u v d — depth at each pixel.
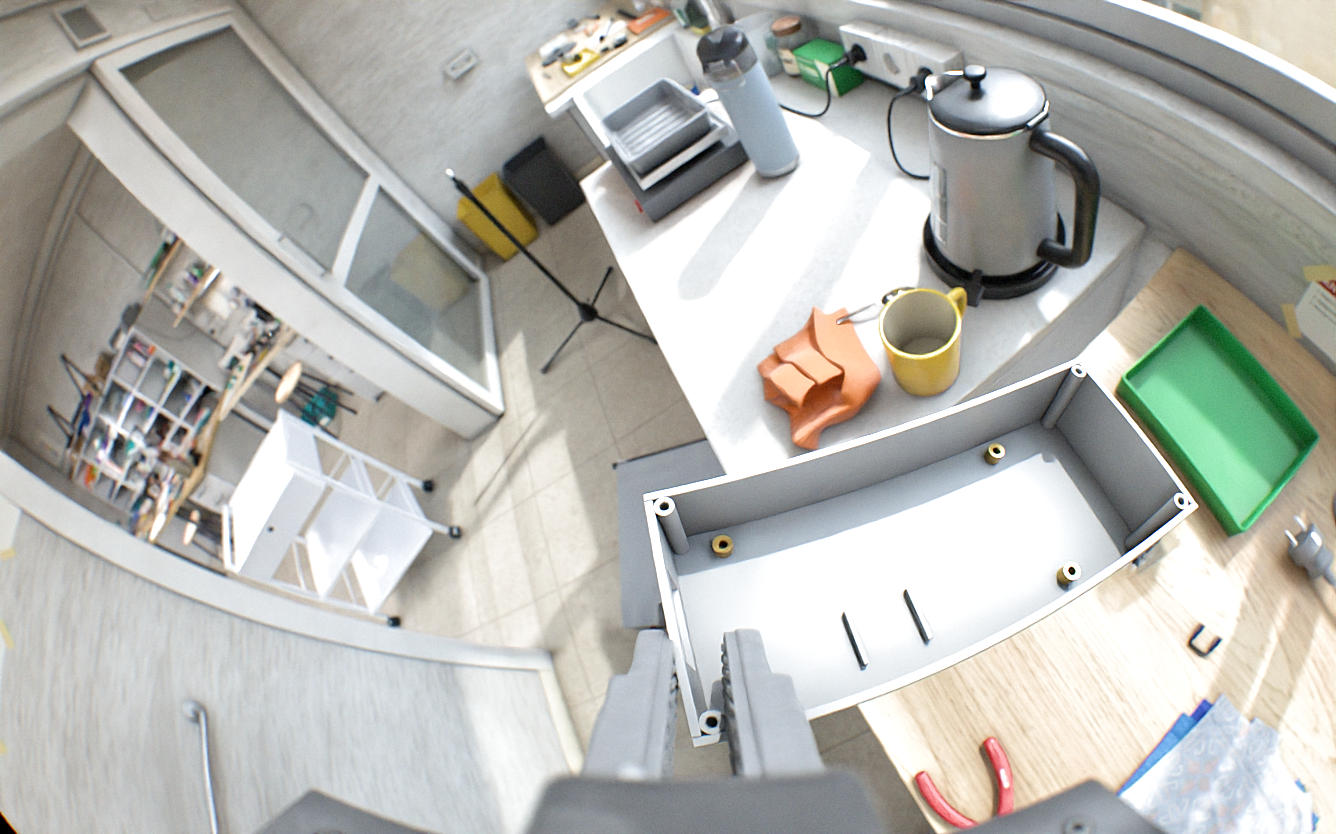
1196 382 0.343
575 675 1.236
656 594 1.238
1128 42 0.384
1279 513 0.230
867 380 0.500
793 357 0.562
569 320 2.266
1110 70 0.412
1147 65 0.371
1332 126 0.191
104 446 1.950
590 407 1.886
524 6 2.297
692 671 0.128
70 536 0.303
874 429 0.494
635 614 1.221
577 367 2.053
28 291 1.307
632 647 1.239
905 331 0.511
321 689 0.615
